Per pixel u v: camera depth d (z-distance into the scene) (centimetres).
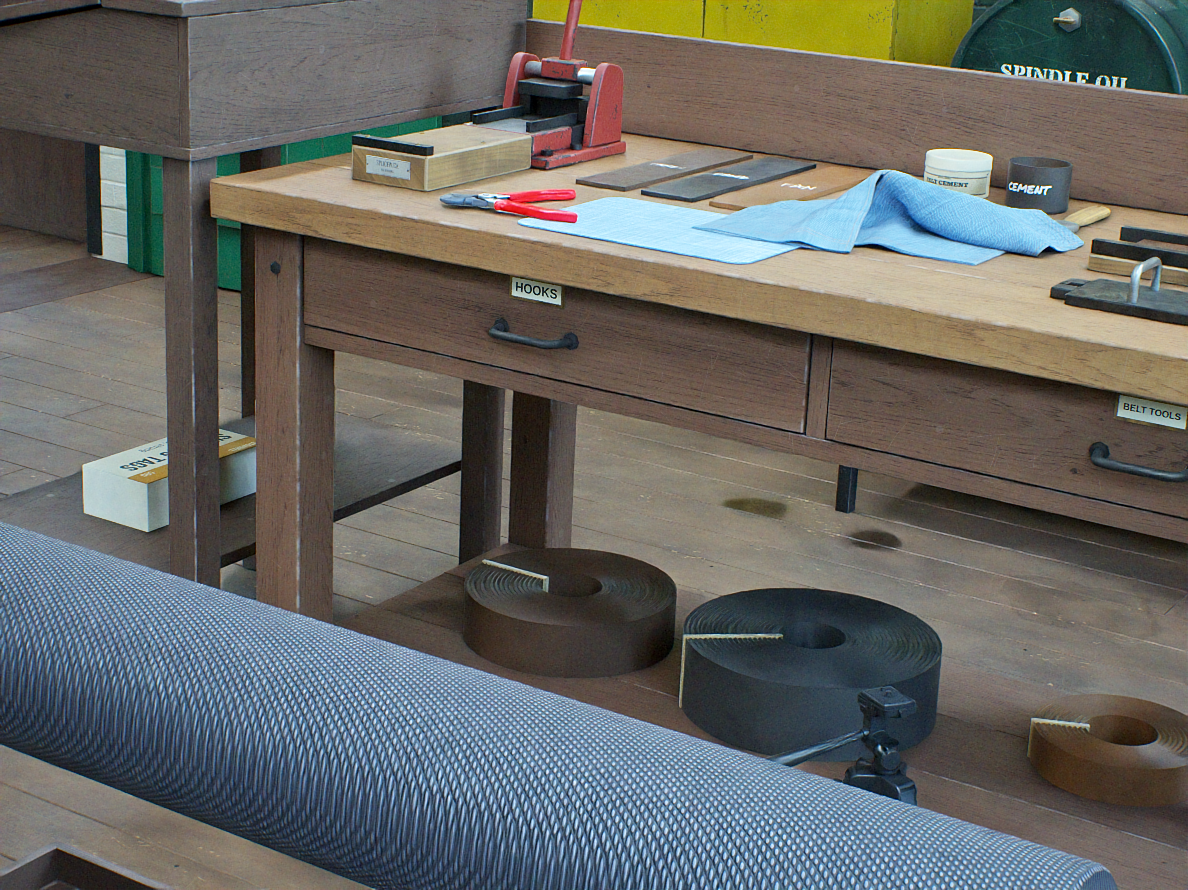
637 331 246.2
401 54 302.3
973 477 227.6
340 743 97.4
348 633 103.8
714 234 250.2
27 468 425.1
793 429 237.9
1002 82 283.9
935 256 243.8
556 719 95.2
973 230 249.9
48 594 108.7
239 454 321.6
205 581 290.6
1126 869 245.4
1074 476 220.9
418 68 306.2
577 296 249.7
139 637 104.8
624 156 299.1
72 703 105.6
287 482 281.0
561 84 295.5
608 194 272.3
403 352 266.5
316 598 288.3
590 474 437.1
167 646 103.9
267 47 278.3
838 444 235.7
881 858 85.4
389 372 502.7
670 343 244.1
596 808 90.8
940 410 227.5
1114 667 352.5
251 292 362.2
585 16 491.0
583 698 283.9
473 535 348.0
